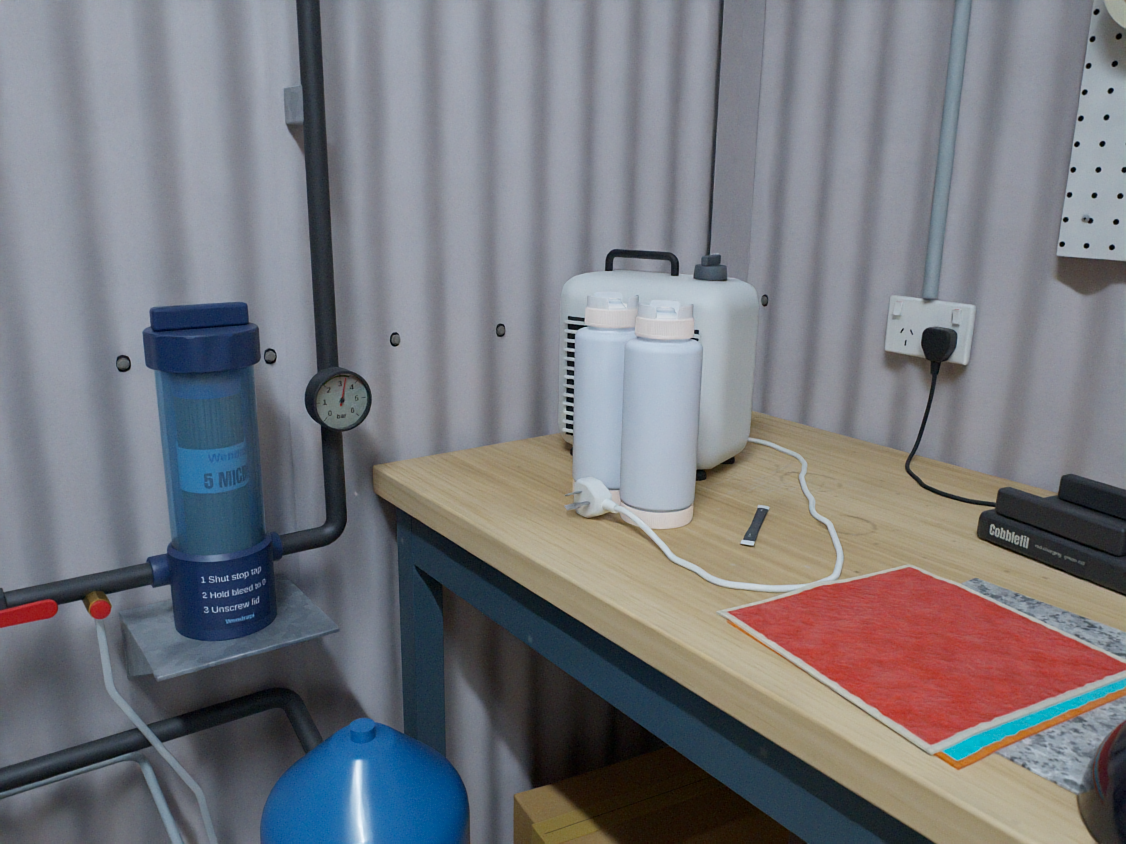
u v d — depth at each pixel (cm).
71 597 88.2
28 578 92.3
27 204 86.4
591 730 147.0
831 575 79.0
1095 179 94.0
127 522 97.9
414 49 103.8
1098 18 91.5
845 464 112.8
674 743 73.8
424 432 115.7
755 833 123.9
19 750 96.9
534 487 102.6
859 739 56.5
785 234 130.5
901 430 119.9
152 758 105.1
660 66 125.1
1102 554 78.4
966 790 51.8
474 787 134.3
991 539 87.6
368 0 99.9
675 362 86.3
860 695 60.7
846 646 66.8
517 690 135.1
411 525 108.0
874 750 55.5
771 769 65.3
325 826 81.7
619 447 95.2
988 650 66.4
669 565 82.1
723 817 122.4
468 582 98.4
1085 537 79.6
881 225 118.0
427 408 115.0
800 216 129.1
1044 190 101.7
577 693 143.2
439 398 116.5
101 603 87.4
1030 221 104.0
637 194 129.0
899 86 113.3
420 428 115.4
